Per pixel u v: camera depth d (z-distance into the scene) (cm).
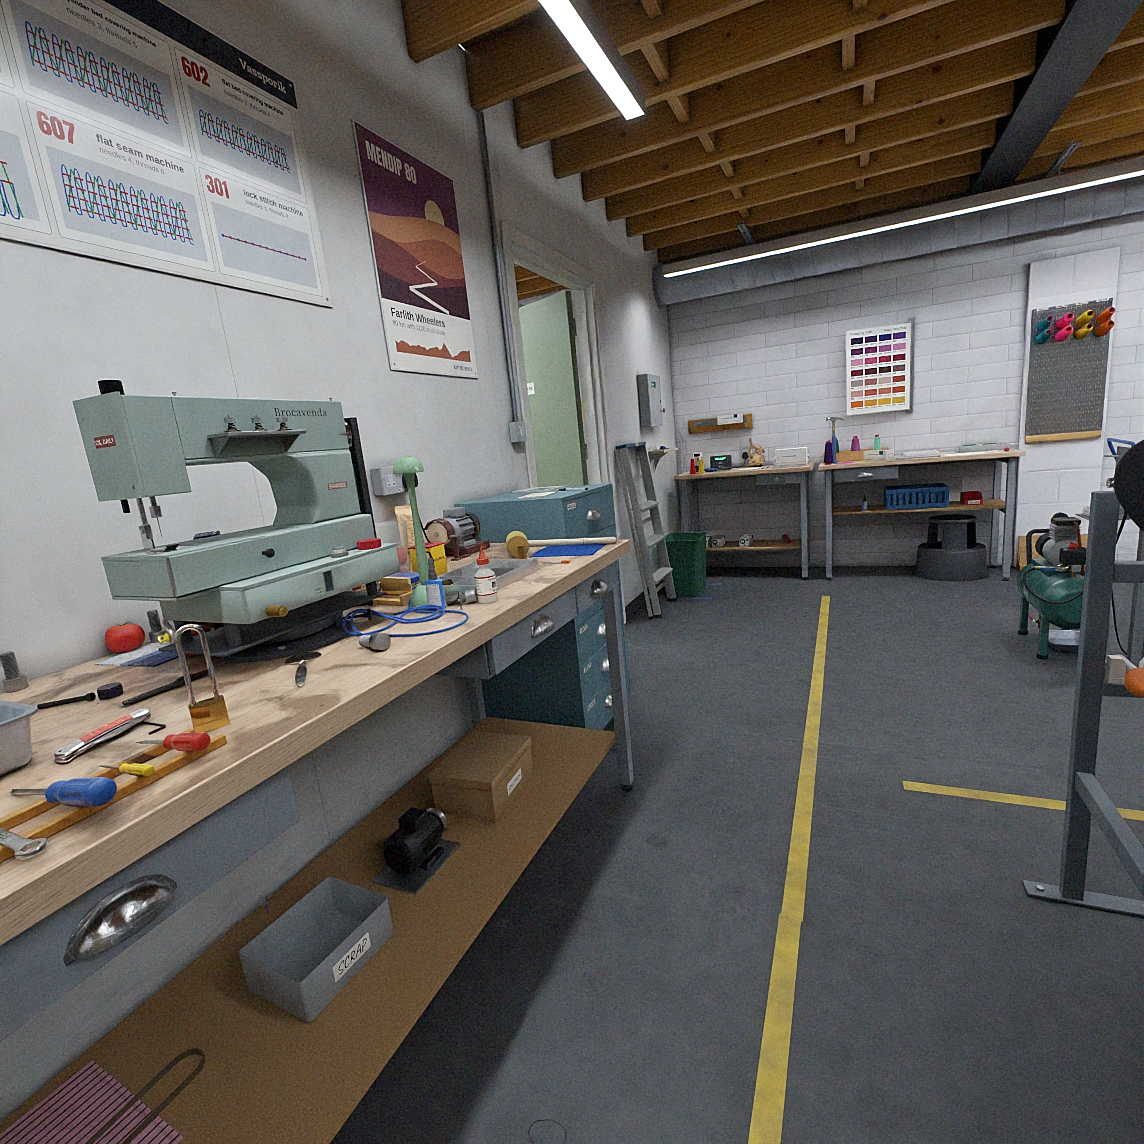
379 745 186.1
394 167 192.1
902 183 361.4
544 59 217.2
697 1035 118.8
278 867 152.9
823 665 290.5
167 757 70.5
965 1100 103.1
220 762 67.9
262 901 148.7
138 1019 112.1
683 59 231.6
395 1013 108.0
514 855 146.9
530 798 170.1
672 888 157.9
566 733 206.3
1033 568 265.1
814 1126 101.5
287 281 155.1
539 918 152.4
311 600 103.1
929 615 345.6
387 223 189.1
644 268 433.0
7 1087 103.5
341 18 172.9
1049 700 235.4
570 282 326.9
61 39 110.5
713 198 371.7
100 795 56.9
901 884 151.5
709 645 333.5
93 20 115.3
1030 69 246.5
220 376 139.1
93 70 115.2
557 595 142.5
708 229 410.6
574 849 177.0
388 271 189.5
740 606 400.1
